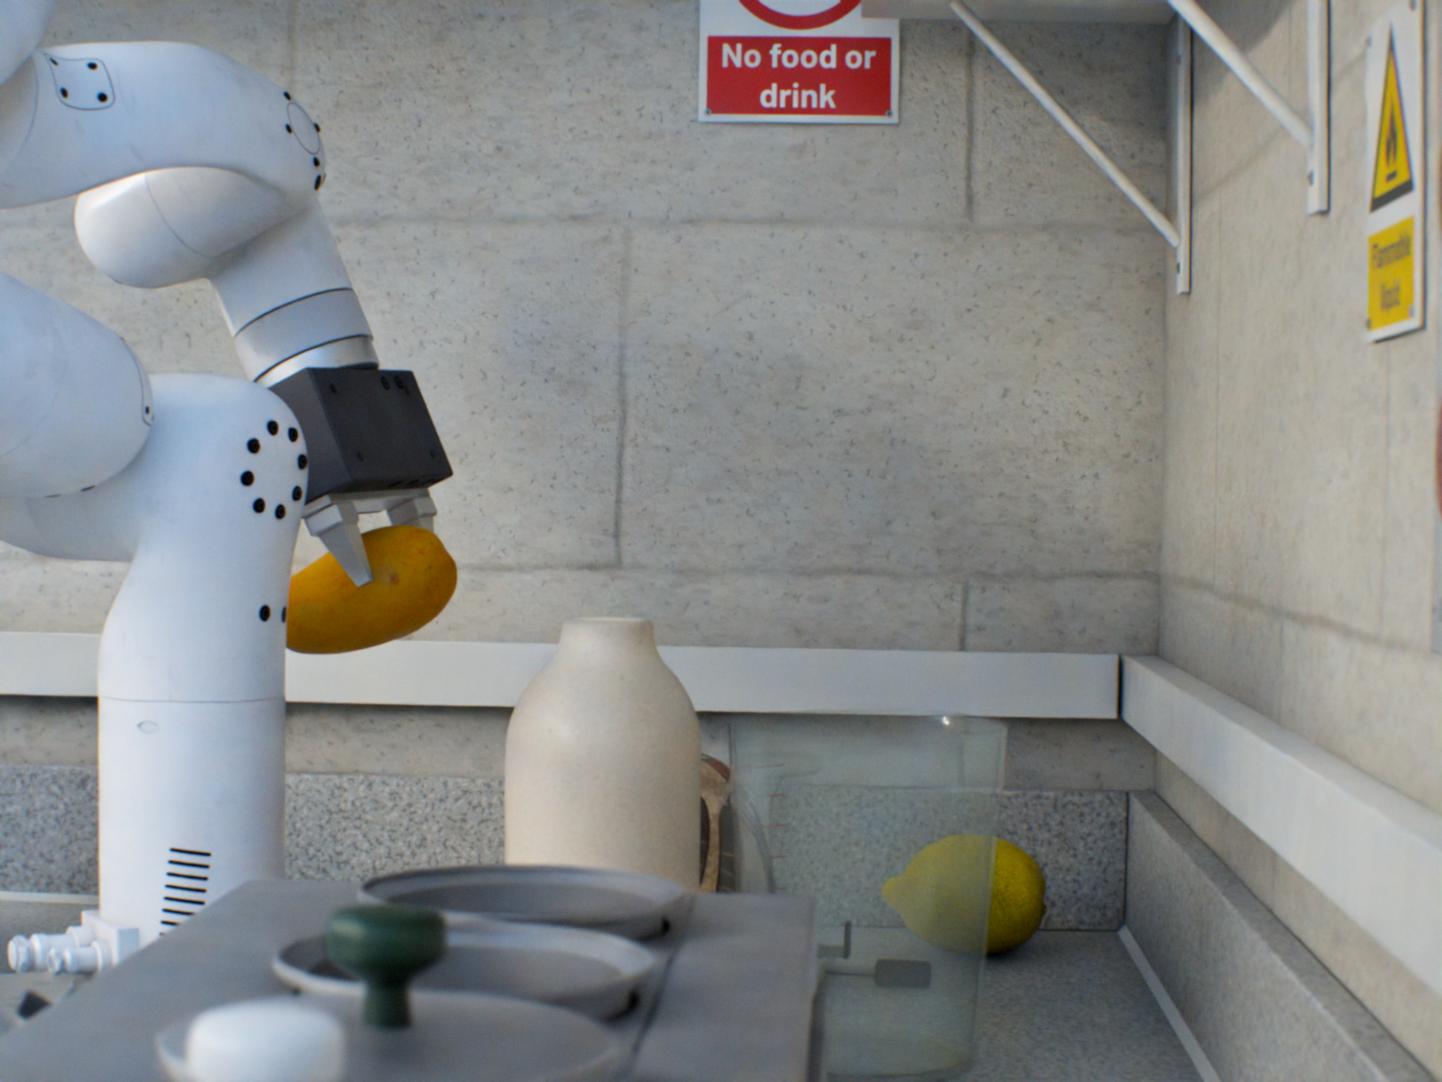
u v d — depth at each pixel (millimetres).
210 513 1213
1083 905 1625
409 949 565
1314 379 1083
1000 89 1627
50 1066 598
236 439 1216
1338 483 1026
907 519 1642
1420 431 873
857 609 1646
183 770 1223
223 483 1213
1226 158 1351
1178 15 1509
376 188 1655
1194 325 1480
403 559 1395
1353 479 994
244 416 1222
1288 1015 1007
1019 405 1634
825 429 1643
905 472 1641
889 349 1638
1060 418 1633
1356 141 989
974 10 1563
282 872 1269
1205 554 1422
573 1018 600
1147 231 1625
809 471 1644
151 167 1250
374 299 1658
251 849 1242
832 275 1639
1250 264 1266
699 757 1148
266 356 1401
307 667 1645
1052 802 1624
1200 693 1323
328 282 1411
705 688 1629
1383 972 914
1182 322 1535
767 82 1633
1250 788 1083
